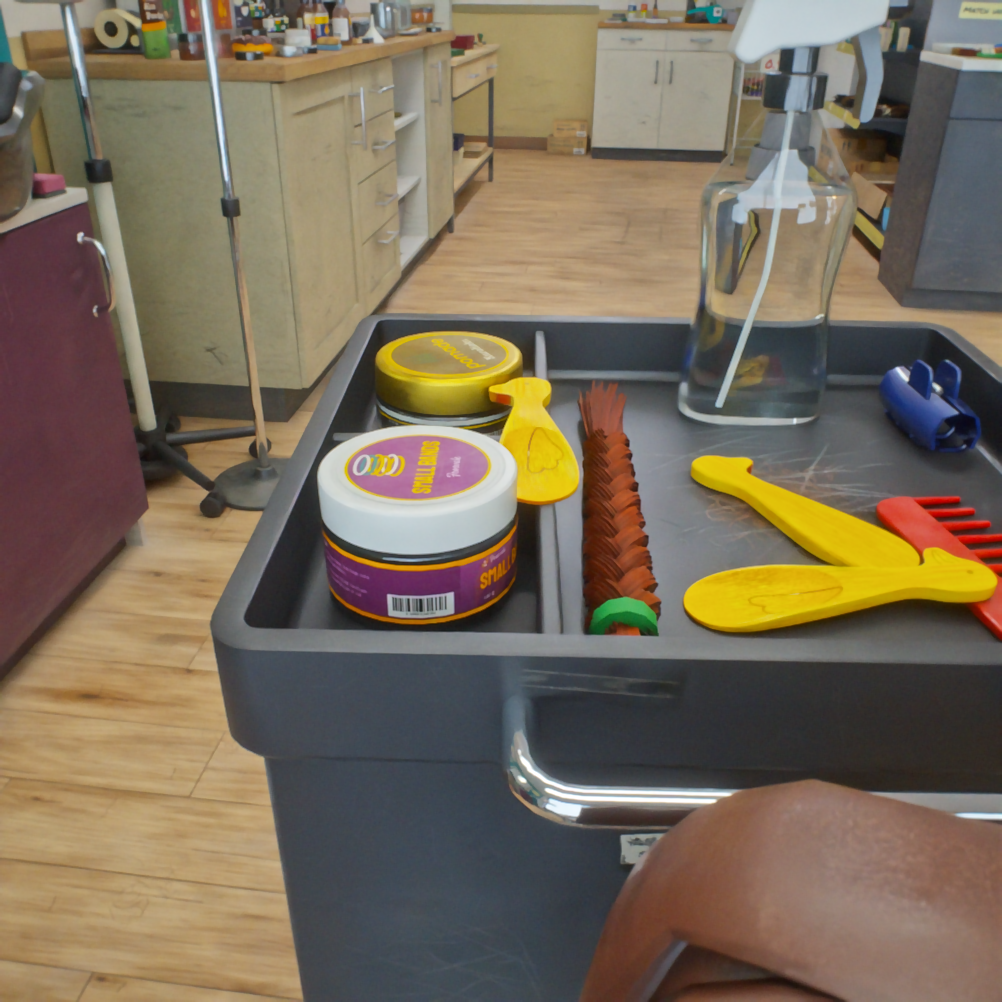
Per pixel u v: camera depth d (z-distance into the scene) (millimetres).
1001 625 386
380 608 379
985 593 397
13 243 1402
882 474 520
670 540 455
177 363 2427
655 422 580
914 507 475
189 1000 1056
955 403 536
